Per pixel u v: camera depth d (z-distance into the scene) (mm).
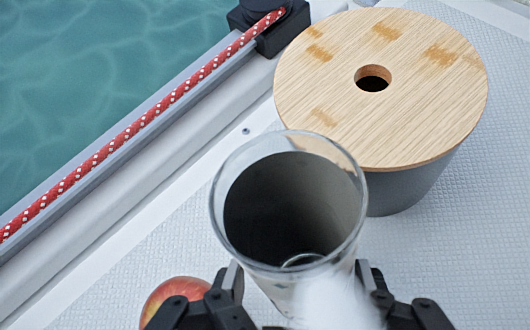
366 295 218
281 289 214
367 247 350
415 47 308
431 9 468
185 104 460
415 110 282
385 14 328
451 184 367
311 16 510
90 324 351
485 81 286
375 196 312
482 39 438
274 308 337
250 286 348
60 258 413
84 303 360
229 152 415
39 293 419
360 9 334
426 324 187
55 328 354
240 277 245
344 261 202
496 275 326
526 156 370
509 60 421
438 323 187
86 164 388
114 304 356
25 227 396
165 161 442
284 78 311
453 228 348
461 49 301
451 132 270
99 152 392
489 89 408
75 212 423
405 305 210
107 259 378
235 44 436
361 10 333
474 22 451
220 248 368
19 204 410
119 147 401
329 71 308
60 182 382
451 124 273
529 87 403
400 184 294
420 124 276
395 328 204
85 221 416
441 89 287
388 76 306
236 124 485
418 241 347
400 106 285
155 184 451
